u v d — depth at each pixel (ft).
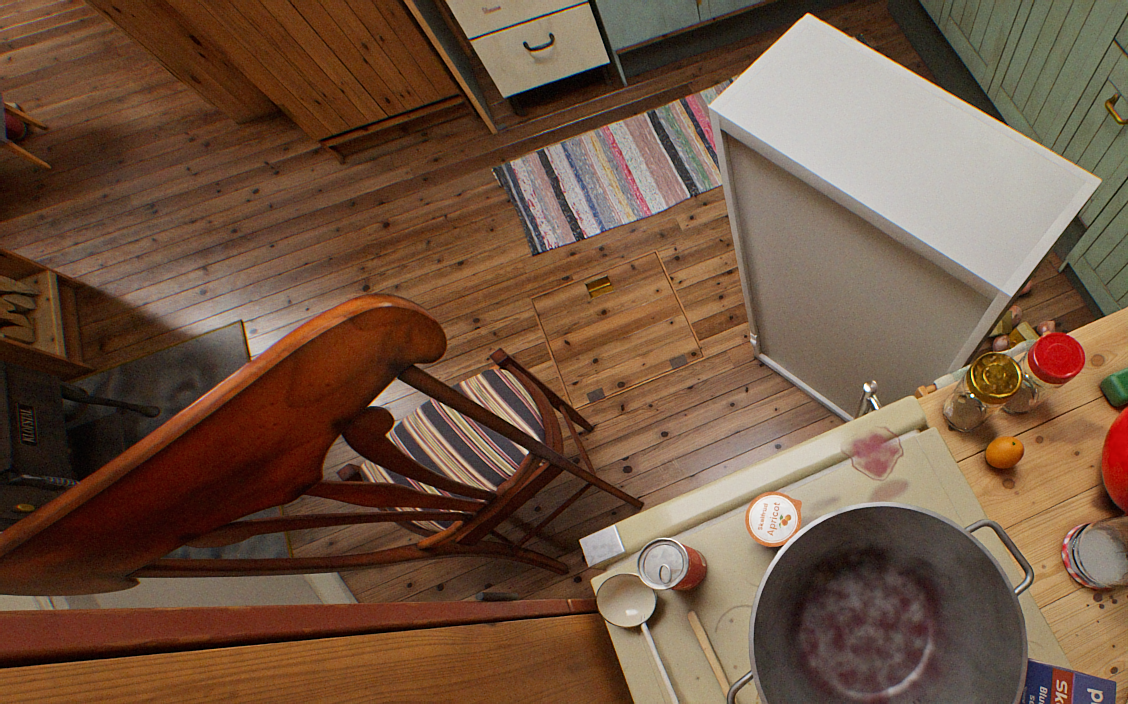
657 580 1.257
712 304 4.952
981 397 1.525
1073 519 1.734
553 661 1.206
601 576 1.527
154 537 1.370
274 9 4.135
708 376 4.761
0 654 0.405
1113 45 3.581
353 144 5.336
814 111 2.332
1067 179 2.235
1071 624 1.648
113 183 5.320
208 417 1.228
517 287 5.002
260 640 0.607
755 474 1.617
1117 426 1.522
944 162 2.259
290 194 5.281
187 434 1.217
